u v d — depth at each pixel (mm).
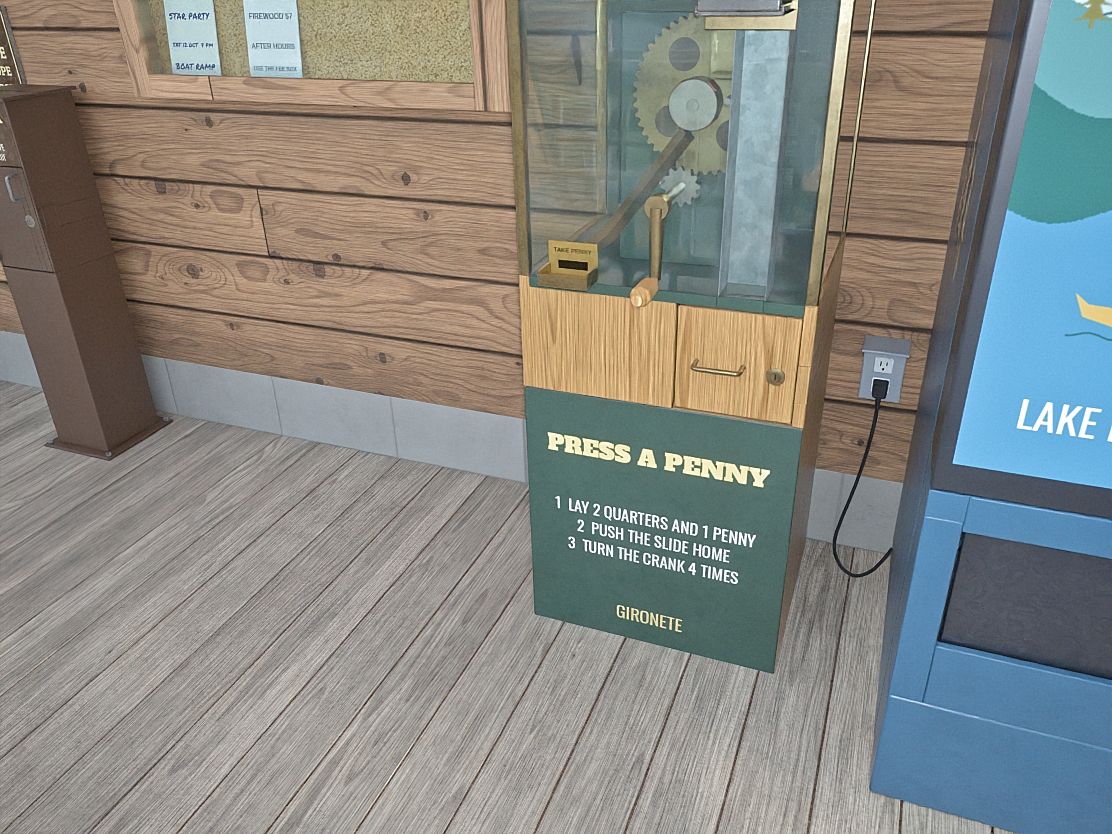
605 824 1468
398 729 1659
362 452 2589
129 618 1959
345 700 1726
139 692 1760
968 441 1093
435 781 1552
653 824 1465
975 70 1597
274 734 1655
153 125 2353
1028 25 886
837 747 1596
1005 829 1336
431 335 2314
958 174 1682
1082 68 883
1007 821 1327
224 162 2319
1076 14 866
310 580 2061
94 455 2593
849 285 1850
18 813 1517
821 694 1709
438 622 1921
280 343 2527
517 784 1542
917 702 1296
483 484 2415
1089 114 898
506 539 2187
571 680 1758
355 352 2437
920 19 1594
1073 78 889
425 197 2139
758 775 1546
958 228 1433
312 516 2299
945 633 1244
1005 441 1076
